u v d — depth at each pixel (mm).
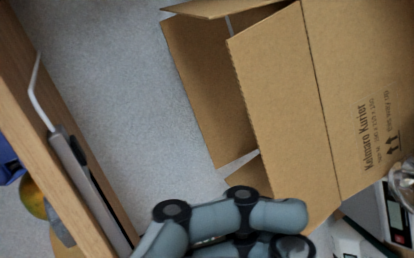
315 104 430
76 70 608
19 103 315
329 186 480
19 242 673
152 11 619
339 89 444
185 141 725
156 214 129
